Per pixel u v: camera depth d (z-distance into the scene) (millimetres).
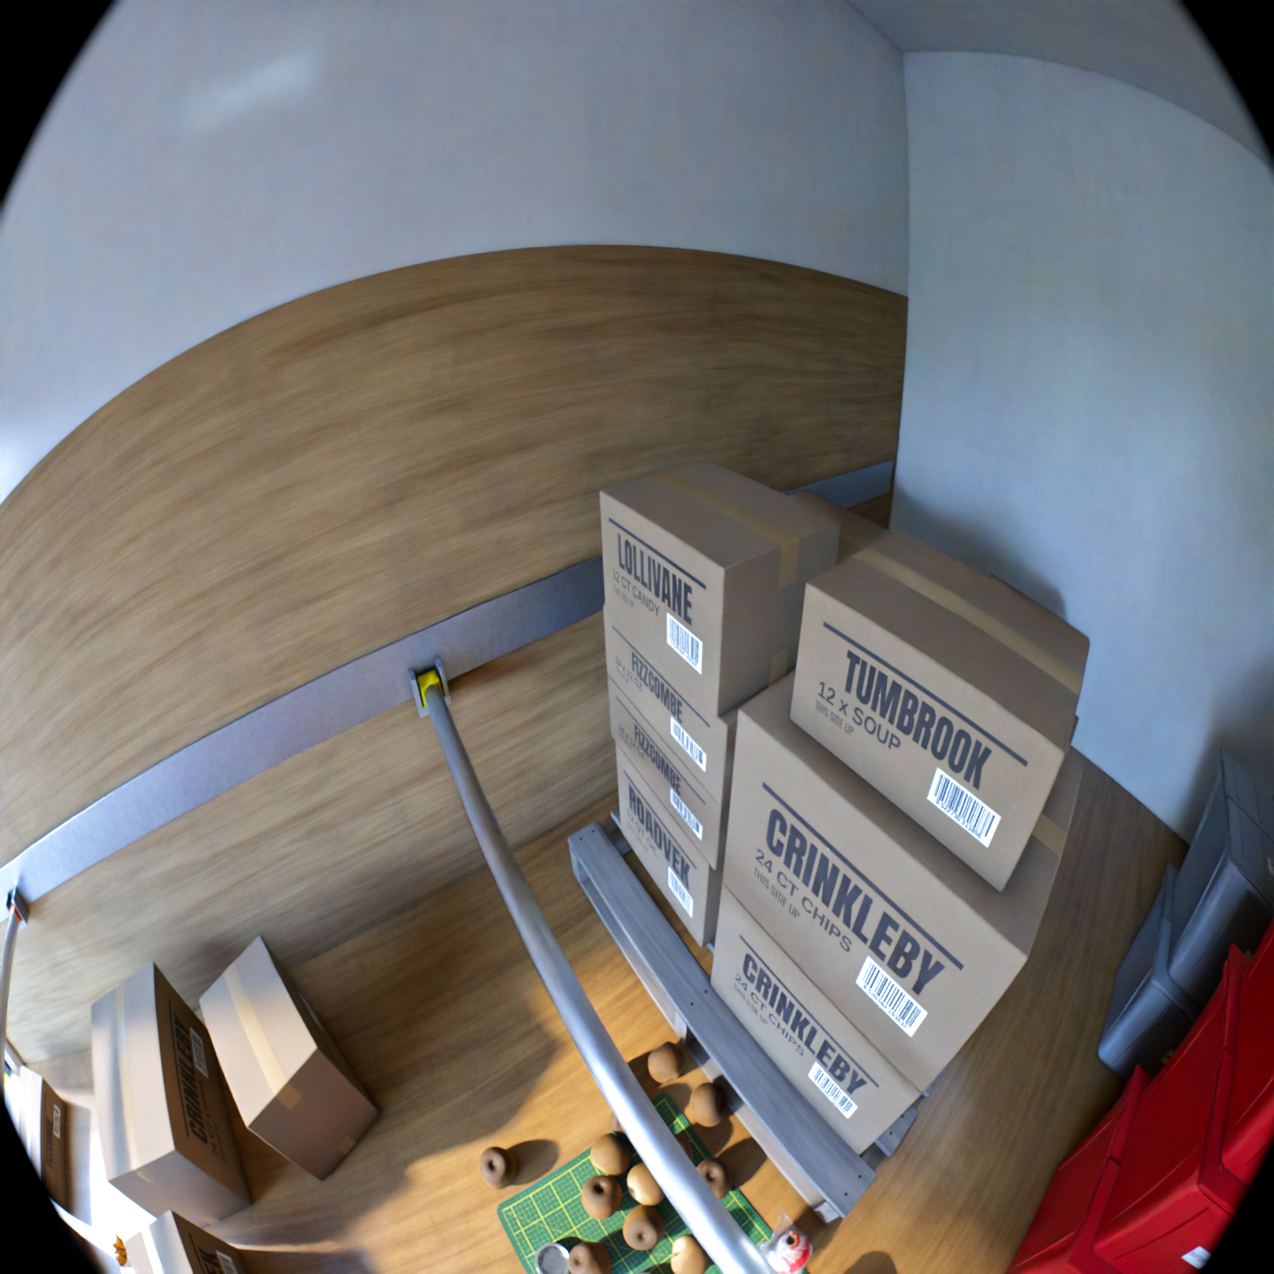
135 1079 397
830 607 541
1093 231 917
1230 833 394
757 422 1442
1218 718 861
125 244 331
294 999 737
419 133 652
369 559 907
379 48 515
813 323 1445
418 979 1084
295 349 672
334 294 682
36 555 343
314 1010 935
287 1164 628
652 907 1131
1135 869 1046
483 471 1004
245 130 424
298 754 916
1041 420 1397
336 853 1045
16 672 323
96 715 532
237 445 654
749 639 747
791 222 1255
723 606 688
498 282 872
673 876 1073
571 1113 873
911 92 1293
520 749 1311
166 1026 564
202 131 356
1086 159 802
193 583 662
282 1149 546
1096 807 1295
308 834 980
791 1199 704
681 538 738
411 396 853
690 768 886
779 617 773
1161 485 989
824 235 1350
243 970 717
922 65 1183
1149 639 1153
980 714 405
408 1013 1009
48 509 351
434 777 1169
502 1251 626
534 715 1304
